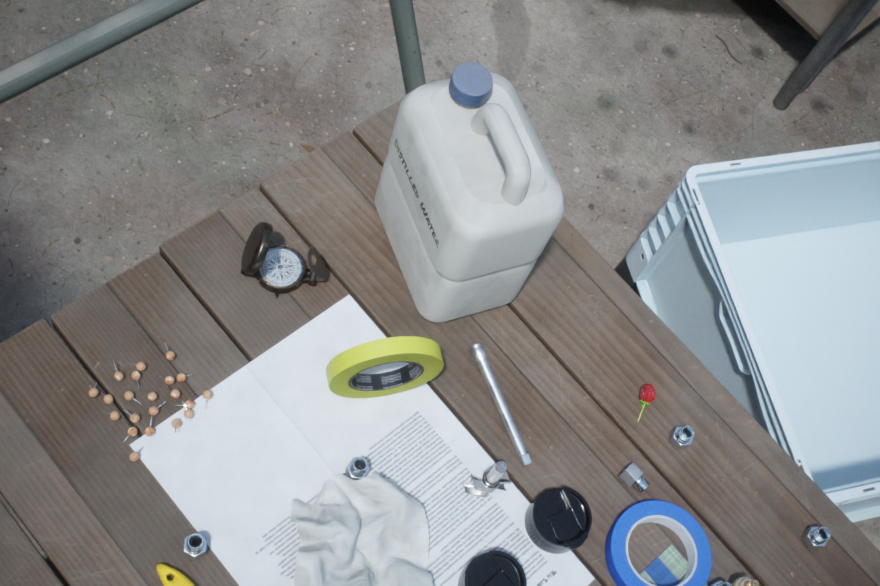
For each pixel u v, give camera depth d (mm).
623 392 1327
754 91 2547
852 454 2076
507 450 1267
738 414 1343
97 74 2238
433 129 1152
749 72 2569
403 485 1226
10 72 1082
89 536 1142
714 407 1341
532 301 1355
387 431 1249
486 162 1142
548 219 1152
